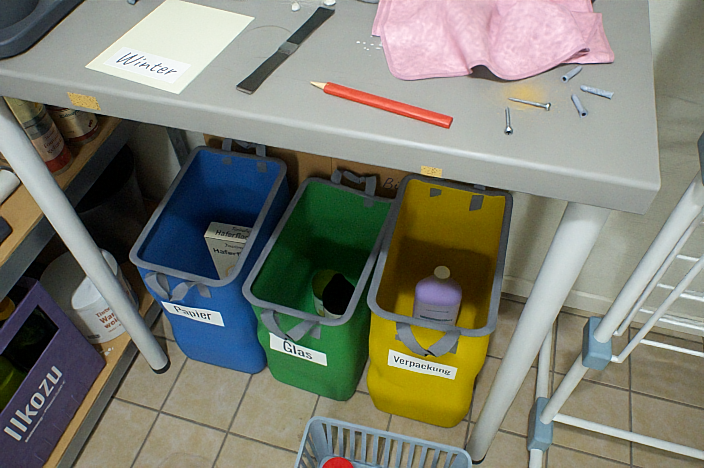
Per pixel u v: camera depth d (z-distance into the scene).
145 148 1.398
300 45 0.607
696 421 1.192
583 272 1.279
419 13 0.597
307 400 1.247
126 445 1.197
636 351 1.296
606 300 1.315
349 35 0.617
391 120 0.526
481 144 0.501
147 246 1.066
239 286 1.021
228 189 1.282
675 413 1.204
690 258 0.674
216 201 1.313
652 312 0.765
